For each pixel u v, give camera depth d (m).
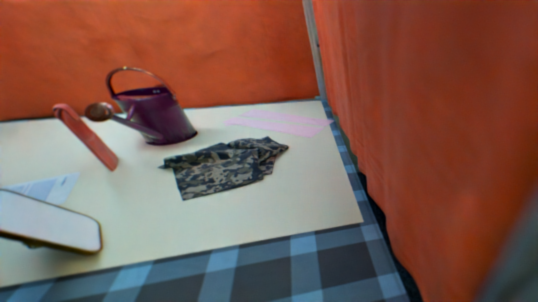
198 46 0.872
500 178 0.126
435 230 0.255
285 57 0.964
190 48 0.870
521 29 0.106
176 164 0.621
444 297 0.232
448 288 0.219
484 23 0.127
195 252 0.429
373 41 0.305
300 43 0.946
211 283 0.383
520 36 0.107
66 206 0.518
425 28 0.177
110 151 0.640
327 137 0.788
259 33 0.887
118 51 0.825
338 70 0.647
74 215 0.448
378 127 0.384
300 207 0.523
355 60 0.431
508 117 0.115
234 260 0.417
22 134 0.783
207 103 0.990
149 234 0.460
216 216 0.499
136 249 0.432
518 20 0.107
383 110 0.345
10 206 0.372
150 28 0.807
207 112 0.948
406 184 0.294
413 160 0.258
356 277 0.394
